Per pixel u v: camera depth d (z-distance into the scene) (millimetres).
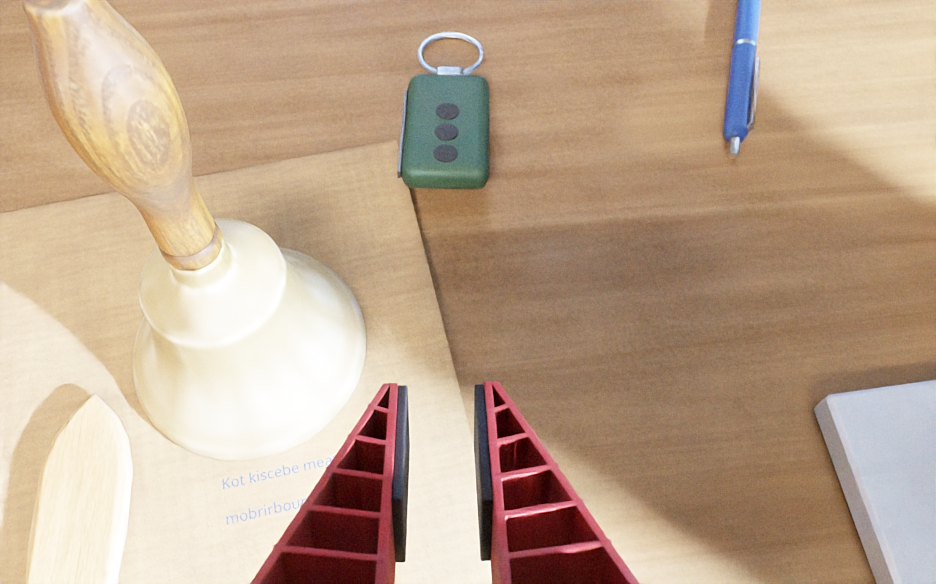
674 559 262
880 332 299
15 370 287
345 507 151
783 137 339
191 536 261
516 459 157
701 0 374
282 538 133
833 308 303
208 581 255
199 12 370
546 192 326
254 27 366
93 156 173
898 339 297
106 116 163
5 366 288
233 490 268
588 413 284
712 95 349
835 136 339
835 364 293
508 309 303
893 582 248
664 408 285
